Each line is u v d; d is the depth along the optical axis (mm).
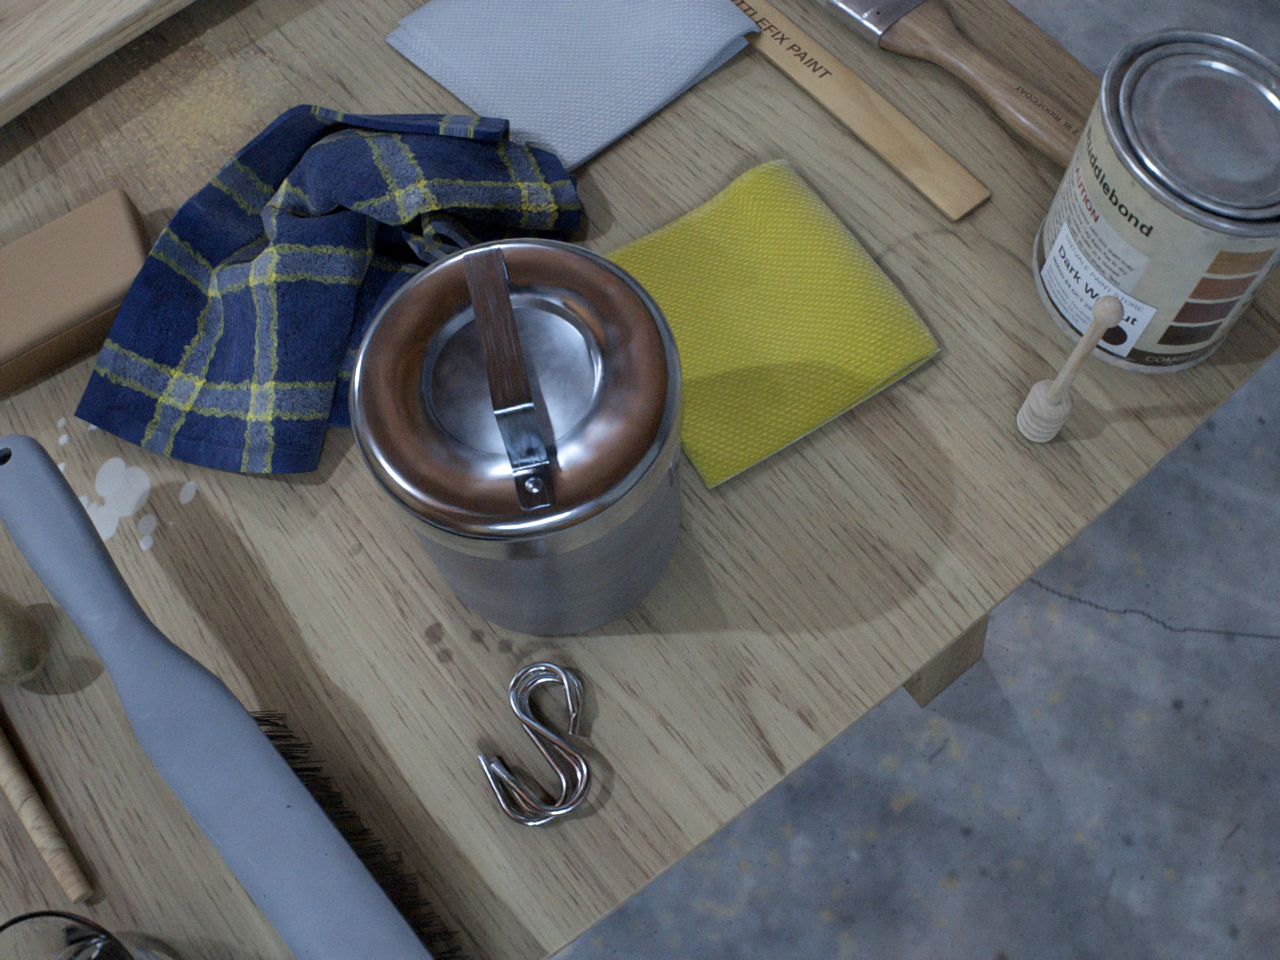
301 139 568
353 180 526
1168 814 1131
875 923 1113
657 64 606
